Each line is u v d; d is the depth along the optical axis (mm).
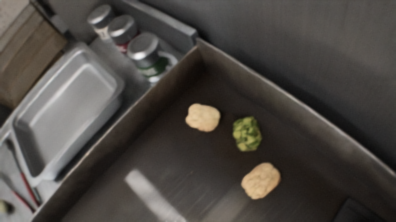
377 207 320
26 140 571
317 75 359
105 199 431
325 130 329
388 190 290
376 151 363
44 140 585
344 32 253
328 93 370
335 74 323
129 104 570
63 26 643
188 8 499
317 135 359
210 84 491
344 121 387
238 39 457
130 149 466
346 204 329
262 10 340
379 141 339
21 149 519
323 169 374
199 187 408
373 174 299
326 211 343
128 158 459
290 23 318
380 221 299
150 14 549
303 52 345
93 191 443
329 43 288
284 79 445
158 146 457
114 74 535
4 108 808
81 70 662
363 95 303
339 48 280
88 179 430
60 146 563
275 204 369
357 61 270
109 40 675
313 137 375
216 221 377
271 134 421
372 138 350
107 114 539
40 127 609
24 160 494
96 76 636
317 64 340
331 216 337
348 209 320
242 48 473
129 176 442
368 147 376
